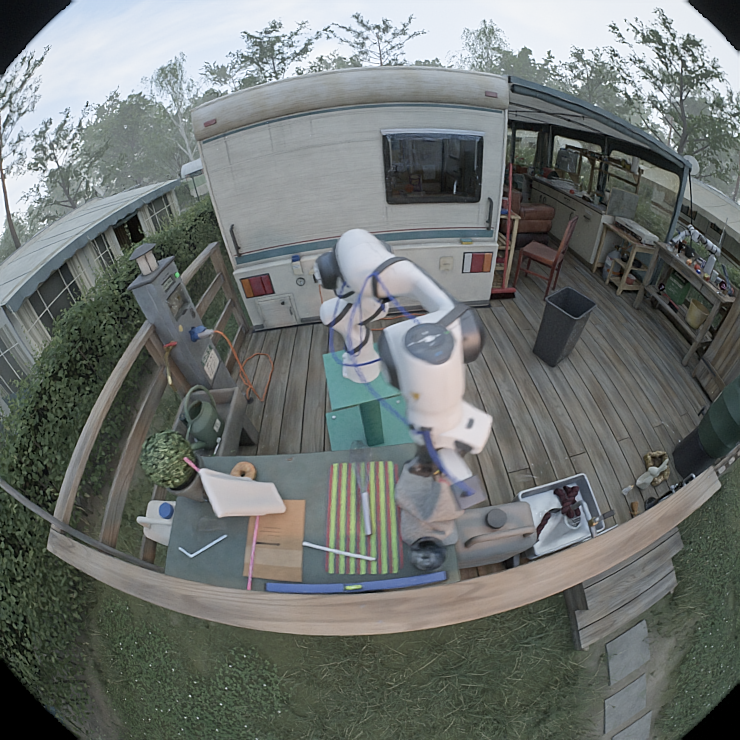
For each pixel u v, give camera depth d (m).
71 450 1.505
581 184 3.217
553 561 0.465
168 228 3.541
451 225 2.122
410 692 0.983
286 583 0.605
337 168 1.743
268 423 1.864
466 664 1.079
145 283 1.065
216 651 1.116
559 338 1.850
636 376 1.880
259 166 1.645
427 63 30.202
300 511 0.747
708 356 1.533
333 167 1.734
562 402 1.805
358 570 0.630
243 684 0.954
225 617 0.415
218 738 0.527
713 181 10.953
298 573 0.622
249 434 1.664
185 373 1.515
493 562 1.095
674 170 1.604
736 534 0.911
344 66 26.394
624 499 1.247
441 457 0.451
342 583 0.608
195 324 1.482
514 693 0.846
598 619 0.993
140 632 1.037
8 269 1.773
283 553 0.660
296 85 1.233
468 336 0.444
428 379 0.358
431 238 2.196
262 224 1.968
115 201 3.944
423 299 0.547
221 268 2.093
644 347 2.106
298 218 1.979
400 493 0.741
